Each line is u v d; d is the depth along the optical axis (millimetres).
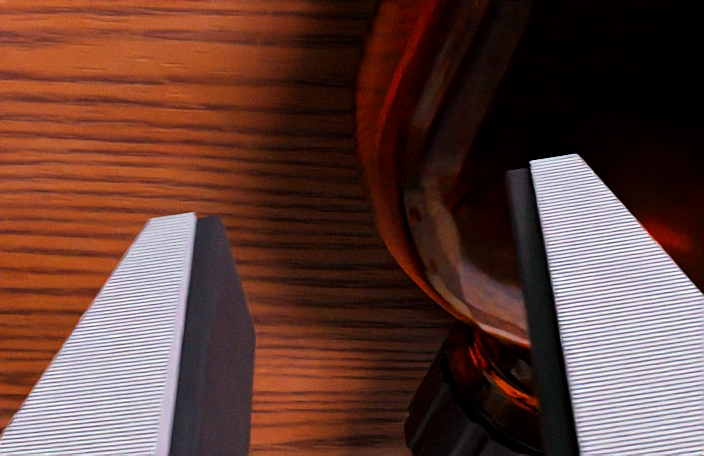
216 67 221
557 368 87
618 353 84
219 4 216
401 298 242
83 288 243
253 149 229
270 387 253
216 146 228
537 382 87
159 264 105
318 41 219
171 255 106
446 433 219
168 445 91
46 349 250
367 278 241
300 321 245
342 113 225
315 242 237
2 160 231
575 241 95
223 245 109
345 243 237
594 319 88
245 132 227
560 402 85
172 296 101
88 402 93
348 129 226
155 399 92
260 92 223
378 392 253
